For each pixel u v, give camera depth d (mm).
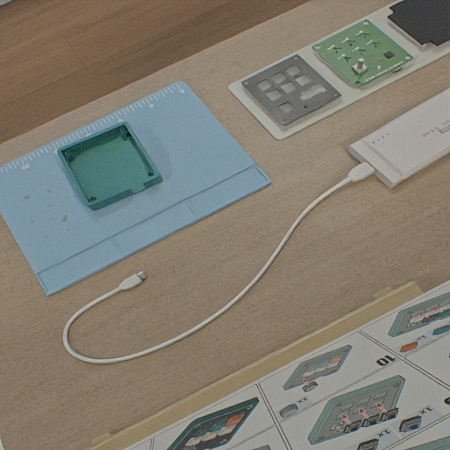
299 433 331
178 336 483
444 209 505
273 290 493
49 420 470
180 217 532
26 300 518
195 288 503
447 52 572
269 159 549
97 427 463
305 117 561
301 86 567
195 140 566
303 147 550
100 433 461
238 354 474
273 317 483
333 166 537
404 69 570
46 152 582
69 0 1757
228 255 512
